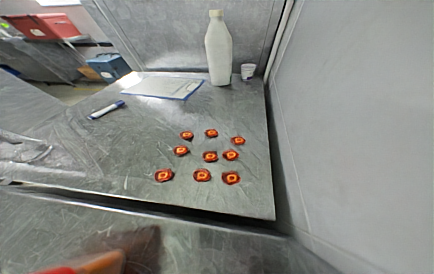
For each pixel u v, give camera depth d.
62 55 2.170
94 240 0.173
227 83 0.488
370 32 0.110
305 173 0.176
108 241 0.171
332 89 0.147
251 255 0.157
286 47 0.355
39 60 1.938
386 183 0.083
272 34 0.456
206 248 0.163
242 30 0.456
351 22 0.133
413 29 0.081
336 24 0.157
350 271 0.098
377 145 0.092
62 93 2.228
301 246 0.146
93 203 0.222
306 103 0.201
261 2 0.384
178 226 0.181
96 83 2.494
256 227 0.208
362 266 0.090
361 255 0.092
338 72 0.141
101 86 2.385
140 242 0.170
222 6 0.403
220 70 0.433
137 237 0.173
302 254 0.130
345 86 0.129
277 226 0.240
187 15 0.435
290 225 0.195
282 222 0.222
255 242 0.166
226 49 0.372
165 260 0.157
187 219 0.198
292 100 0.258
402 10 0.089
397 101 0.084
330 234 0.121
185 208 0.298
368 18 0.114
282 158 0.265
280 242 0.165
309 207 0.157
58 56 2.126
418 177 0.070
